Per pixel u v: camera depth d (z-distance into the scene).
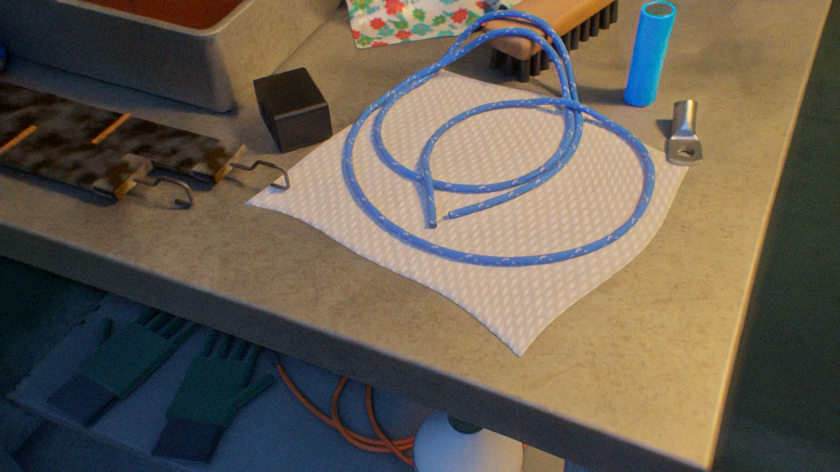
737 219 0.498
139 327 1.224
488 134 0.571
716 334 0.438
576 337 0.440
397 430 1.091
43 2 0.604
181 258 0.499
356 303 0.465
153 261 0.499
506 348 0.437
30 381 1.187
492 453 0.836
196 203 0.535
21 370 1.301
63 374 1.192
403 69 0.636
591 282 0.467
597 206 0.512
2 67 0.648
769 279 0.933
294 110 0.550
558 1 0.616
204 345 1.196
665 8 0.541
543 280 0.470
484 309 0.456
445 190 0.531
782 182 0.844
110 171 0.541
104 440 1.127
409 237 0.494
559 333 0.443
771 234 0.892
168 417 1.116
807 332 0.963
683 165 0.534
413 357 0.436
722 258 0.476
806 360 0.993
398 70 0.636
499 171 0.541
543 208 0.513
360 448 1.075
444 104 0.599
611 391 0.415
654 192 0.518
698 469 0.386
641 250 0.483
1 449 1.145
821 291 0.915
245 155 0.569
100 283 0.531
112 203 0.539
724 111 0.574
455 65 0.636
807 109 0.782
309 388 1.147
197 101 0.603
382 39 0.667
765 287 0.944
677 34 0.646
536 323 0.447
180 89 0.603
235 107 0.604
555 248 0.488
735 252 0.479
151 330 1.224
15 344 1.274
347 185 0.540
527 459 1.052
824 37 0.734
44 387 1.178
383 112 0.588
